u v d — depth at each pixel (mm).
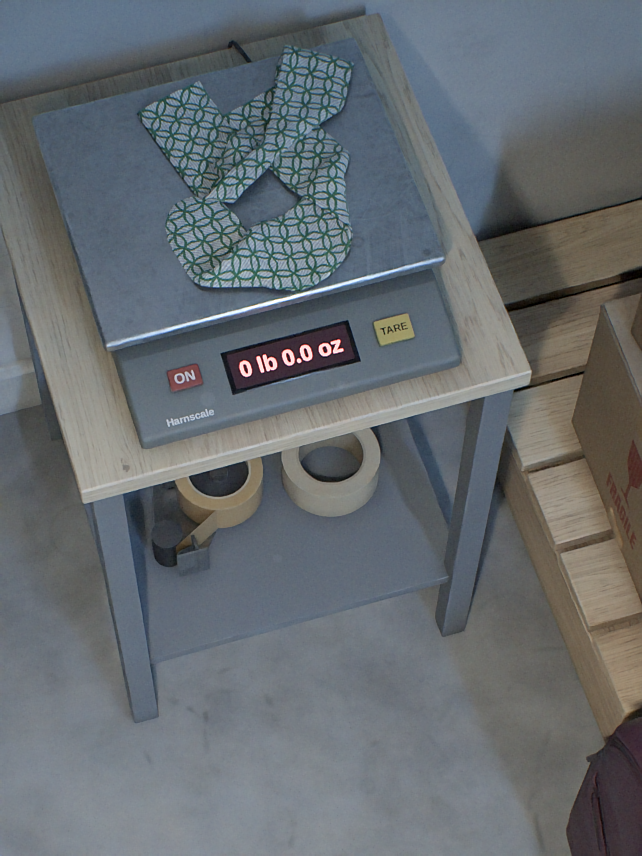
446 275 1892
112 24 1983
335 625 2414
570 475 2352
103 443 1817
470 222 2496
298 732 2354
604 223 2508
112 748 2348
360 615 2419
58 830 2305
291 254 1816
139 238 1831
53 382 1846
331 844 2293
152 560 2283
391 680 2381
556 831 2296
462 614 2357
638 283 2468
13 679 2388
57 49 1991
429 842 2292
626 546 2278
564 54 2245
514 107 2306
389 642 2403
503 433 1962
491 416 1922
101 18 1970
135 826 2306
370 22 2028
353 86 1904
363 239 1827
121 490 1814
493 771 2329
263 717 2363
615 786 1991
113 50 2017
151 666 2393
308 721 2360
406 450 2341
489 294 1882
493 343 1858
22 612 2427
